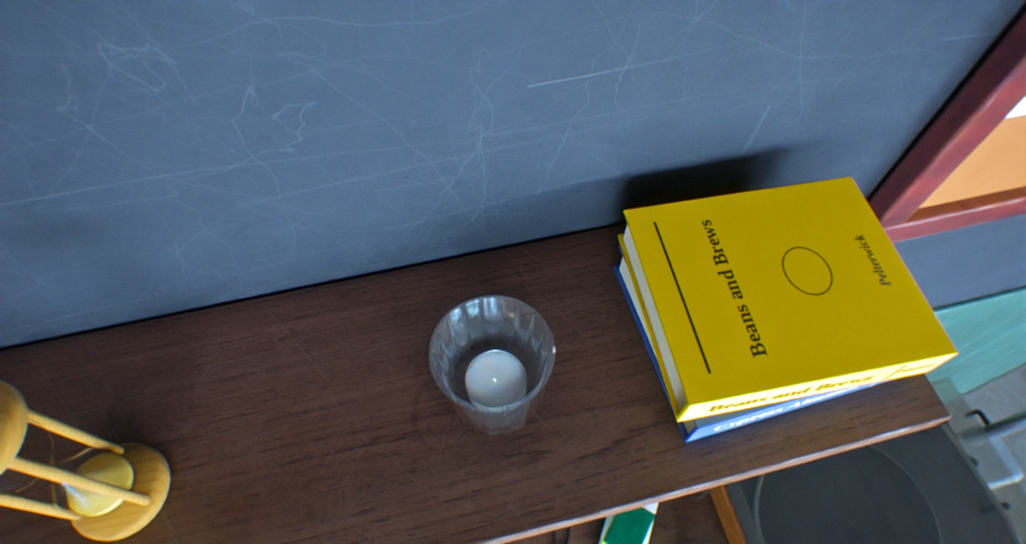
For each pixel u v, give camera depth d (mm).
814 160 433
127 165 285
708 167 408
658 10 283
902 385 374
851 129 410
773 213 371
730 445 354
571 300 406
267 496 338
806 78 352
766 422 362
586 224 433
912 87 385
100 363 380
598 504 337
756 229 364
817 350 322
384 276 416
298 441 355
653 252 355
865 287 343
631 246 378
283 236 361
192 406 366
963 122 394
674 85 330
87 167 280
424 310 402
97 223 313
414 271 418
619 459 350
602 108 333
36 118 251
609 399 369
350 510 334
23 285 340
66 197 292
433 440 356
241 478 343
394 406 366
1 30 216
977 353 1259
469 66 285
